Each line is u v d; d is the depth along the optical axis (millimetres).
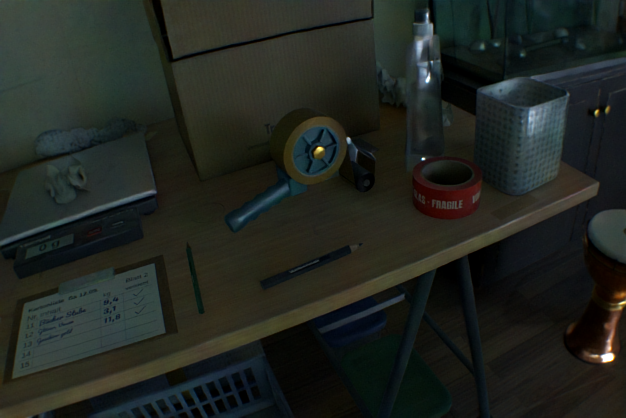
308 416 1240
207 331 541
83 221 731
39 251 670
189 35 713
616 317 1177
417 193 690
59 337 543
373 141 919
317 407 1262
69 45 1023
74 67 1053
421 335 1441
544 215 683
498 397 1208
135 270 648
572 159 1383
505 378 1258
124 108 1159
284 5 751
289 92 841
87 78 1081
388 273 595
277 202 708
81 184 772
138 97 1161
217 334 536
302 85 844
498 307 1494
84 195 776
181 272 640
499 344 1365
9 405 456
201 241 698
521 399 1189
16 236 693
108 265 670
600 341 1219
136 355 516
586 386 1180
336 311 1386
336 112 900
